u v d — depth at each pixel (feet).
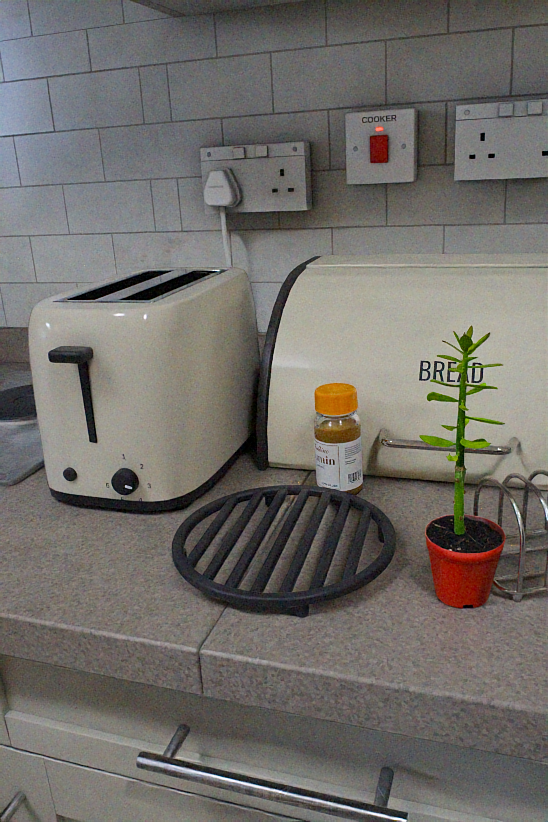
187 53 3.066
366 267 2.614
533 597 1.626
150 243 3.430
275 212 3.185
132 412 1.996
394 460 2.222
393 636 1.524
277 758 1.770
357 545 1.779
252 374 2.531
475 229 2.942
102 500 2.126
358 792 1.714
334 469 2.088
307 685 1.453
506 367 2.118
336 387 2.090
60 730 1.963
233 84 3.050
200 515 1.981
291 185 3.008
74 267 3.610
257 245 3.264
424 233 3.012
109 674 1.629
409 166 2.833
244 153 3.014
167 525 2.051
